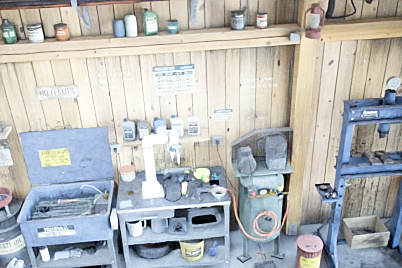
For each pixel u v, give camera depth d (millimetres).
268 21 3718
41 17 3543
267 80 3980
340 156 3927
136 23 3629
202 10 3626
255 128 4211
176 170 4202
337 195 4088
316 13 3451
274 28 3621
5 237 3993
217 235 4055
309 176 4540
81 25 3601
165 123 3954
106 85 3870
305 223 4844
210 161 4347
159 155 4263
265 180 3946
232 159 4198
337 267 4234
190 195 3942
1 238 3986
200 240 4232
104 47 3565
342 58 3937
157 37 3563
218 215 4167
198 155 4304
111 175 4198
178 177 4081
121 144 4170
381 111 3681
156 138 3719
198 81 3927
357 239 4263
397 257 4397
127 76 3846
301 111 4002
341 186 4060
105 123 4048
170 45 3604
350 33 3687
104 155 4106
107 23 3611
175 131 3799
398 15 3791
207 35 3590
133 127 3918
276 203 4060
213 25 3692
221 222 4185
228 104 4063
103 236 3868
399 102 3780
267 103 4093
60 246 4227
